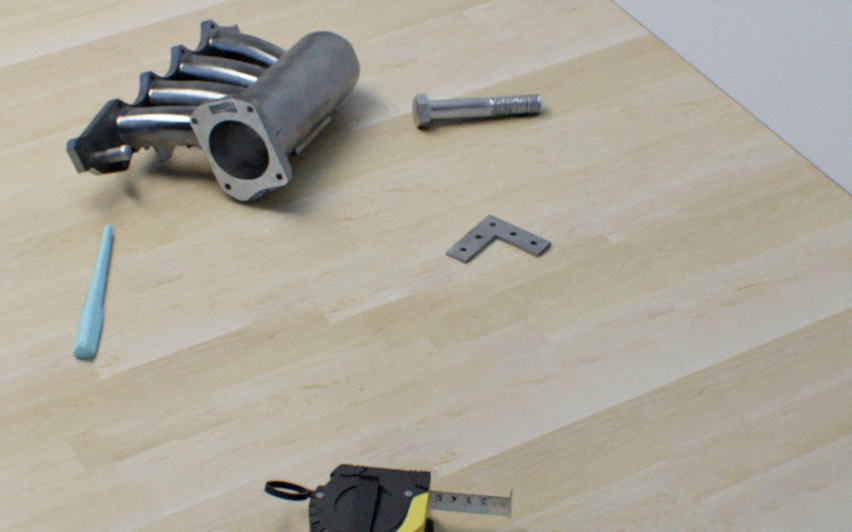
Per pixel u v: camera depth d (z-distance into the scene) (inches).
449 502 52.46
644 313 59.51
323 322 59.18
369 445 55.15
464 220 63.00
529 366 57.68
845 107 62.74
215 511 53.20
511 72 69.52
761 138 66.46
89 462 54.63
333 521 50.69
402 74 69.42
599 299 60.01
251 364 57.74
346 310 59.61
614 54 70.40
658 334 58.77
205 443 55.21
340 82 65.58
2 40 71.09
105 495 53.66
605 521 52.93
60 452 54.93
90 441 55.27
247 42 67.59
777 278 60.78
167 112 63.54
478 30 71.62
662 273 60.96
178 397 56.65
